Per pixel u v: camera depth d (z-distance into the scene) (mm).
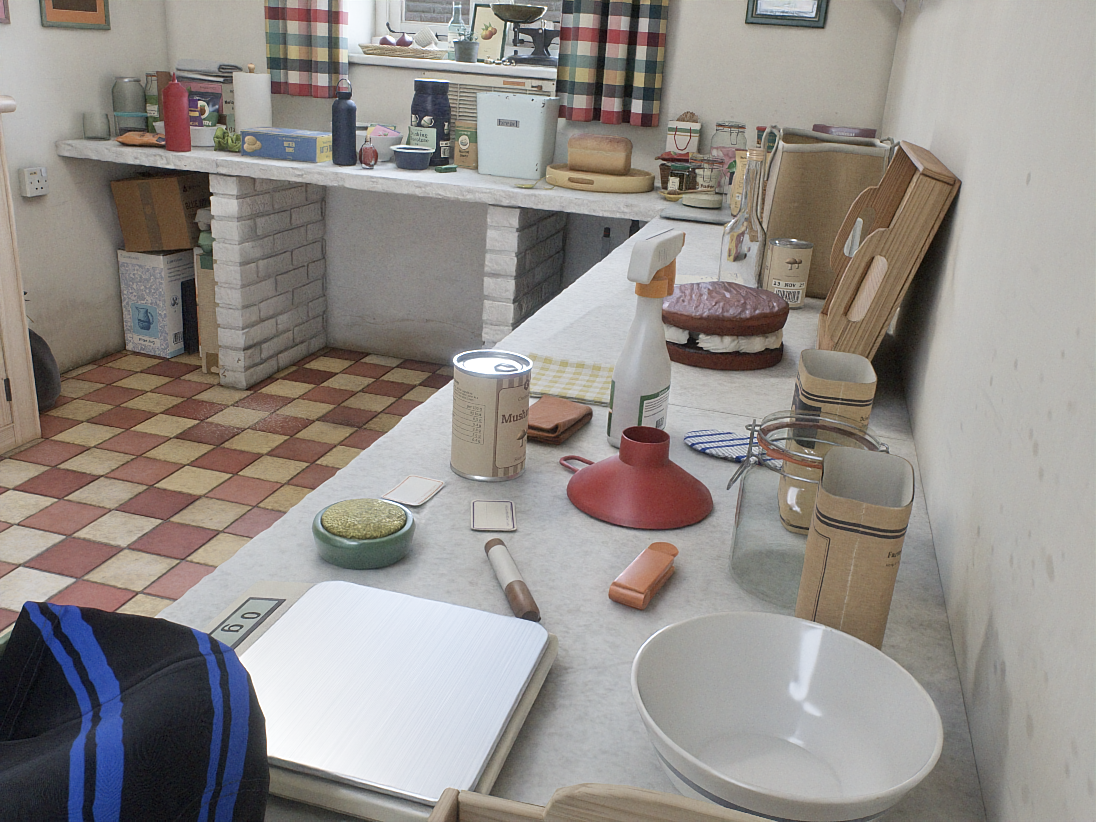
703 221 2563
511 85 3368
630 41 3215
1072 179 609
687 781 508
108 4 3337
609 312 1603
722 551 852
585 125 3367
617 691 655
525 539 847
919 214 1115
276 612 677
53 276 3306
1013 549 607
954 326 981
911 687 567
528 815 467
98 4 3304
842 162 1723
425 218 3630
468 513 886
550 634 672
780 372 1358
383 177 2959
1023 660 546
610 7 3096
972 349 860
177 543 2365
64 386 3303
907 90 2193
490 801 473
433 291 3717
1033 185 719
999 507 662
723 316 1326
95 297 3517
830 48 3089
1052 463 552
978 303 867
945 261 1123
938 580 831
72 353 3450
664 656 596
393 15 3670
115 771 397
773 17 3092
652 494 891
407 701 583
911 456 1092
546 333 1461
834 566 626
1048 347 601
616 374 1029
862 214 1733
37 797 375
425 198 3605
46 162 3198
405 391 3489
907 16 2653
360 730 556
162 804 406
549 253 3331
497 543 799
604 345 1421
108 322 3604
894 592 805
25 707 464
